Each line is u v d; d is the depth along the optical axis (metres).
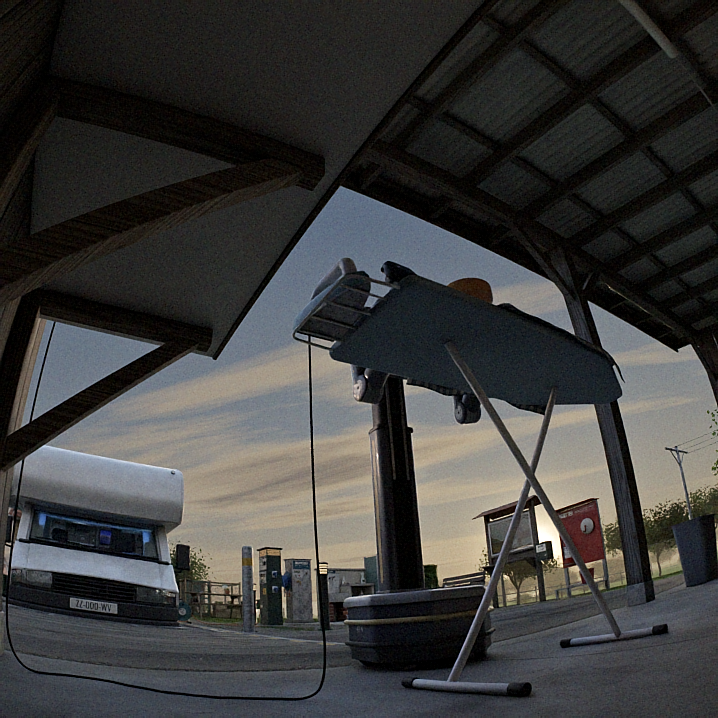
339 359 1.329
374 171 3.039
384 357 1.333
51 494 5.060
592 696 0.616
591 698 0.605
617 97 2.413
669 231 3.475
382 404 1.996
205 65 0.584
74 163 0.698
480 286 1.292
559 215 3.582
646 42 1.908
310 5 0.518
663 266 4.017
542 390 1.588
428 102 2.646
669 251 3.845
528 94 2.524
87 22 0.477
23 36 0.377
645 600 2.249
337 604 9.616
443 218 3.584
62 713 0.528
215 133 0.656
